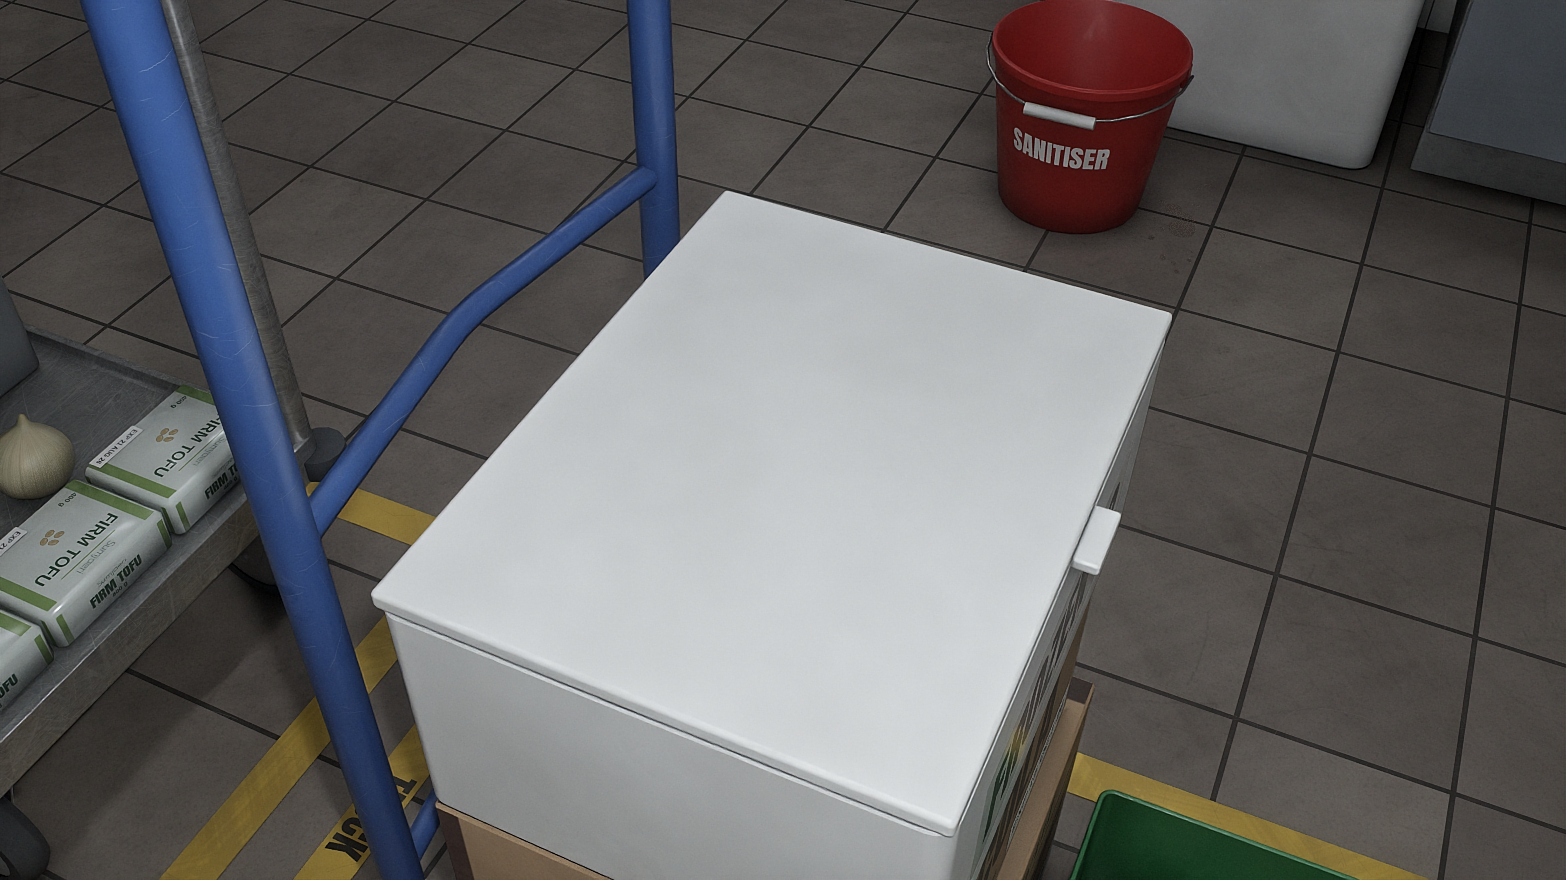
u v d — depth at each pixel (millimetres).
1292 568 1500
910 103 2185
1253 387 1710
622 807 672
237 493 1304
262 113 2155
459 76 2238
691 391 748
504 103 2178
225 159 1132
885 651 626
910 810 570
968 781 579
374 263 1879
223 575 1483
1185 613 1455
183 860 1242
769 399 745
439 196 1994
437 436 1639
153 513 1224
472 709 674
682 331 784
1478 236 1942
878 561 664
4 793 1107
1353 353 1758
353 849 1252
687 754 616
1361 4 1899
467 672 653
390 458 1612
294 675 1390
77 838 1257
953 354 773
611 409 737
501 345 1758
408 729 1346
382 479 1588
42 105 2173
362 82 2223
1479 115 1892
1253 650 1420
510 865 769
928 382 756
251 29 2350
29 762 1122
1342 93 1988
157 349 1749
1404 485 1591
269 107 2168
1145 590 1477
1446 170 2042
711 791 627
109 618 1196
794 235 850
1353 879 1071
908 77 2242
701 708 603
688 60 2277
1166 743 1340
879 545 672
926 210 1975
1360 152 2036
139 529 1212
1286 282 1862
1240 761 1325
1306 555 1513
